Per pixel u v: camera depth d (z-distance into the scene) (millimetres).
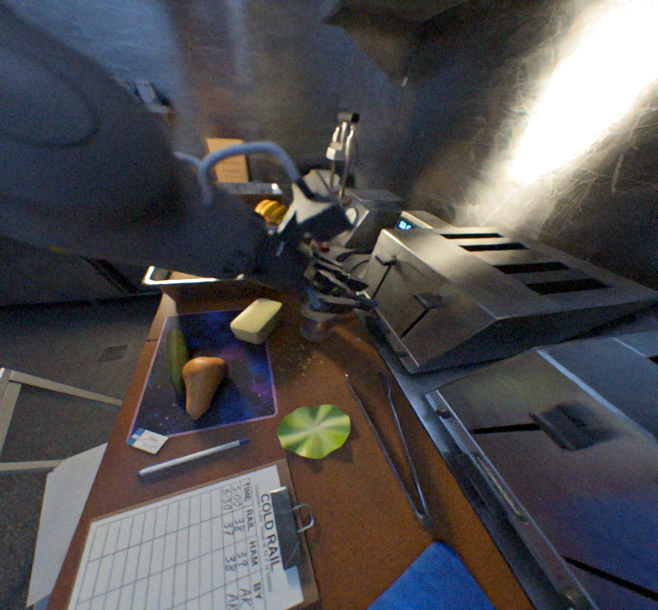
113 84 104
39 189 96
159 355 424
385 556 247
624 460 164
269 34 1035
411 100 763
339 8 564
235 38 1026
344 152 801
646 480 155
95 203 107
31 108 85
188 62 1059
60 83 90
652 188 341
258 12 978
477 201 606
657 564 157
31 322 1433
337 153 799
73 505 607
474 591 224
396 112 843
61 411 1041
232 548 241
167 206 140
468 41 556
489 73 524
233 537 247
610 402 170
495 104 524
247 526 255
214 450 307
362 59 989
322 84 1216
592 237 411
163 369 402
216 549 240
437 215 744
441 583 223
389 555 248
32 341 1324
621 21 341
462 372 444
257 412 356
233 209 170
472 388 284
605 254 399
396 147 878
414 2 569
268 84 1175
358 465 311
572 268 351
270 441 327
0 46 80
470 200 624
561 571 218
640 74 334
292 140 1410
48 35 92
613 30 350
